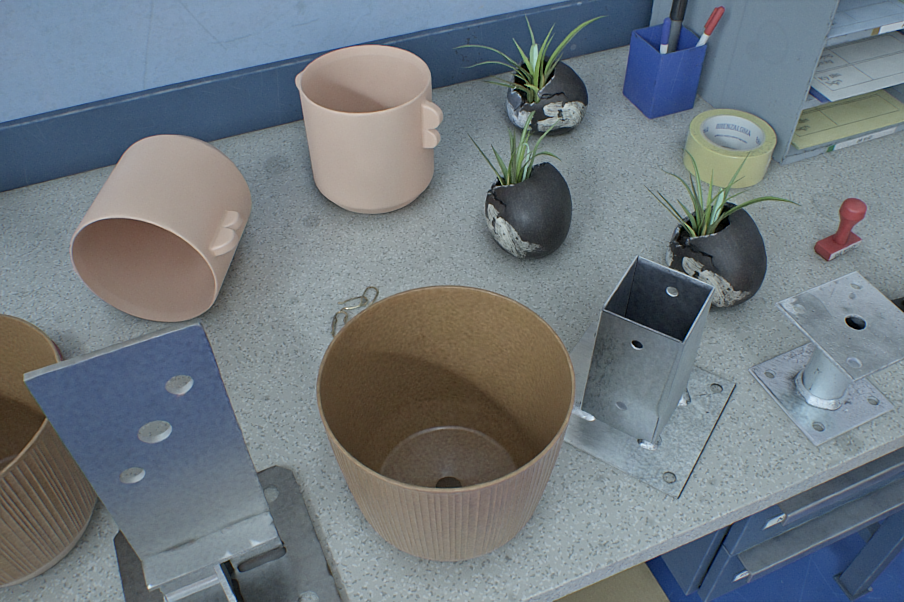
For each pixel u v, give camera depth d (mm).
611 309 685
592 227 946
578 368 794
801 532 975
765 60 996
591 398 735
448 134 1081
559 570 650
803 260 903
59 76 955
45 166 1004
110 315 854
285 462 724
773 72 989
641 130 1084
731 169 974
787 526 961
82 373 441
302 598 635
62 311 858
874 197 981
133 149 825
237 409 766
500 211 868
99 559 659
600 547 664
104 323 846
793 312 712
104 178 1023
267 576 643
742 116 1022
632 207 971
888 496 1008
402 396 715
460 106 1129
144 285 866
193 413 502
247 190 867
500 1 1126
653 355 652
